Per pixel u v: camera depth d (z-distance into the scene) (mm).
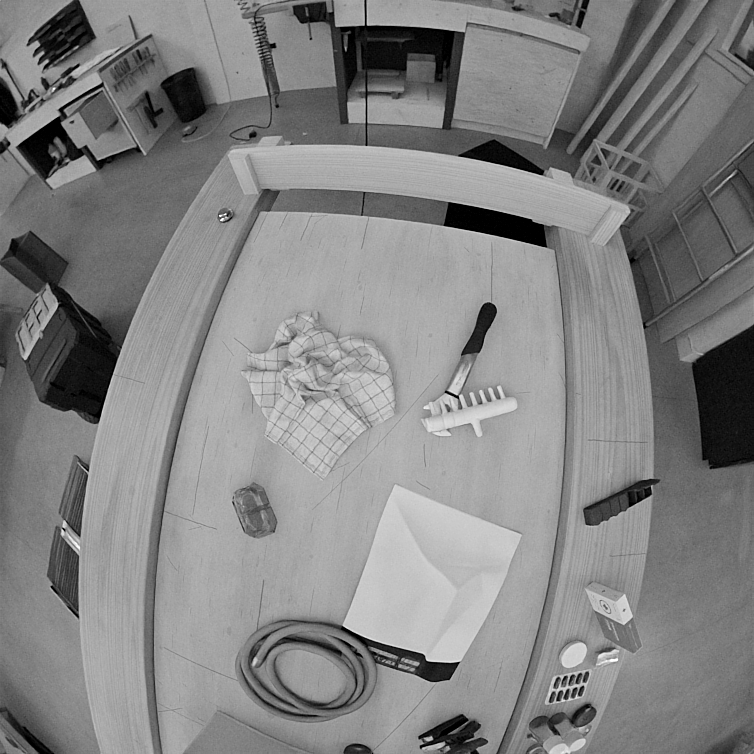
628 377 527
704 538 953
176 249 627
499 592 442
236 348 579
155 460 480
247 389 554
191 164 1708
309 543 473
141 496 459
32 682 561
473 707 366
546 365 566
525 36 1036
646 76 922
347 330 588
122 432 494
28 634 707
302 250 648
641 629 849
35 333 871
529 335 585
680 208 983
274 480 505
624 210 528
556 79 1227
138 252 1462
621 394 516
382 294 612
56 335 860
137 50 1173
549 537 469
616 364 535
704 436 1090
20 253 1074
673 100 935
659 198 1195
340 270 630
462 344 579
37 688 554
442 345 578
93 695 287
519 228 1033
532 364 567
